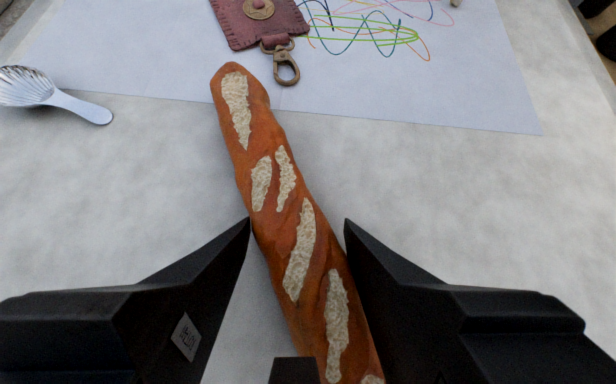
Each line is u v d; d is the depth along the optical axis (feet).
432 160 0.516
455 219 0.466
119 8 0.649
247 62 0.597
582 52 0.684
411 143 0.530
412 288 0.207
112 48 0.592
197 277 0.233
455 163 0.516
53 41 0.590
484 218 0.470
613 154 0.548
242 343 0.370
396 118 0.554
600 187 0.512
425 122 0.554
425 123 0.553
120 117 0.516
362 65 0.614
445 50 0.653
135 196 0.451
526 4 0.759
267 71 0.589
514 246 0.452
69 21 0.620
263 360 0.363
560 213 0.483
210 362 0.358
